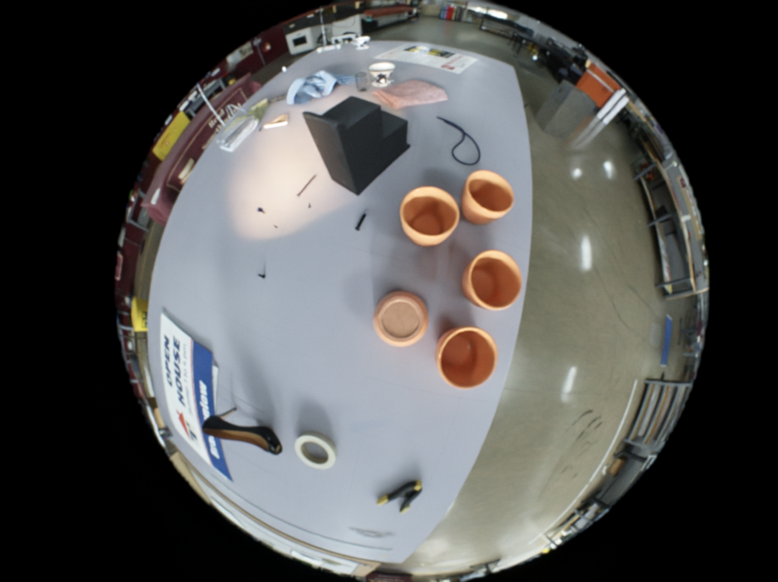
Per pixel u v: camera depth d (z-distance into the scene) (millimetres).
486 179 421
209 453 310
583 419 1271
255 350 407
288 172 479
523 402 1284
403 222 368
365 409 406
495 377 432
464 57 665
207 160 482
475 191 464
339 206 470
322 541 284
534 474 1174
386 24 2220
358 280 447
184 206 446
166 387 325
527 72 2139
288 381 403
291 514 312
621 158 1945
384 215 472
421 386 421
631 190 1800
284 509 314
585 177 1668
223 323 408
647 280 1559
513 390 1295
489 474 1175
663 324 1507
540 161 1624
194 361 371
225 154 487
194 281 415
